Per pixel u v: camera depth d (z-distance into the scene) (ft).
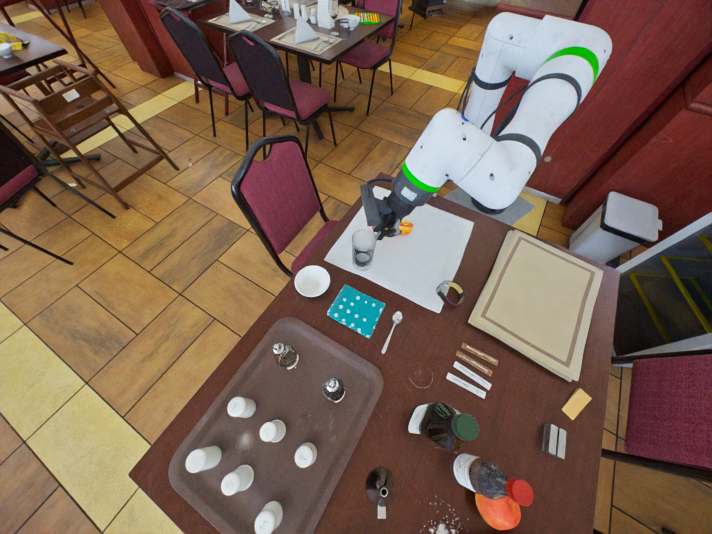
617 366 4.791
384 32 8.148
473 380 2.388
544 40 2.056
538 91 1.878
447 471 2.049
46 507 3.737
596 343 2.580
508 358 2.492
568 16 4.620
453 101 9.522
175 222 6.441
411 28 12.972
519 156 1.657
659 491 3.930
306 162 3.874
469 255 3.079
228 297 5.439
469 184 1.753
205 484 1.976
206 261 5.880
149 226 6.365
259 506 1.918
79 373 4.649
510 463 2.082
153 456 2.064
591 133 5.588
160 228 6.339
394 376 2.393
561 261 2.950
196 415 2.210
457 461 1.944
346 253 3.061
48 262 5.805
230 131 8.388
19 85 5.212
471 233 3.245
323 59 5.679
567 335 2.523
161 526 3.653
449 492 1.985
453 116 1.643
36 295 5.399
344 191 7.078
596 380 2.407
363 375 2.384
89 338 4.966
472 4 14.912
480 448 2.129
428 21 13.482
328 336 2.568
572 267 2.914
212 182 7.180
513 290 2.756
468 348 2.512
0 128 4.429
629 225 4.821
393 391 2.330
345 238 3.168
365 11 7.169
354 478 2.018
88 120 5.659
